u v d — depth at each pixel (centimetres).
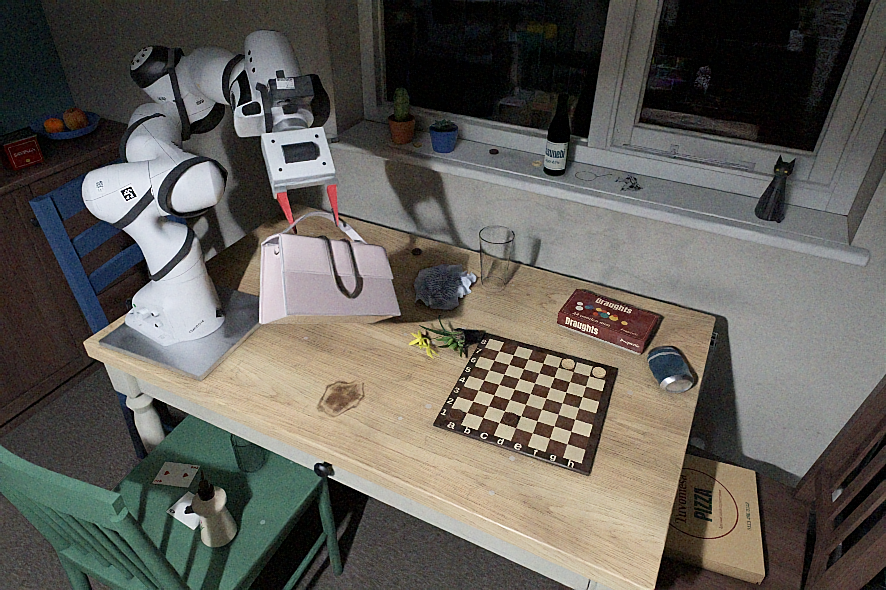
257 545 130.7
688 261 159.8
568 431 116.6
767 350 162.7
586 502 104.8
